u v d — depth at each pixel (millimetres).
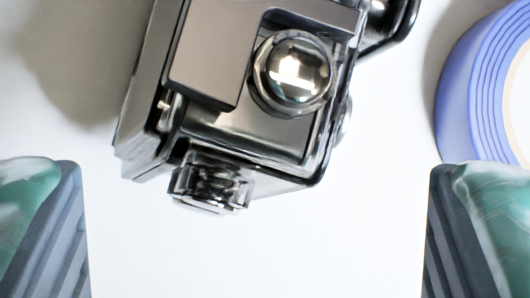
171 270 227
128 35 229
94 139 226
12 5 224
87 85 226
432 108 246
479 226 104
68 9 227
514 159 229
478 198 108
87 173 224
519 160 229
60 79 225
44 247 104
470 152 230
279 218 234
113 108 227
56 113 224
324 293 235
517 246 99
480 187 110
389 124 243
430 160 244
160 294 226
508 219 104
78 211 116
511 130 229
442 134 241
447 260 106
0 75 222
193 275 228
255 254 232
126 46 229
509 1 254
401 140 243
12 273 96
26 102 223
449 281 105
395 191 242
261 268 232
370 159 241
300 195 236
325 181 238
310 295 234
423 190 243
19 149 221
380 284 238
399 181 242
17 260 98
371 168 241
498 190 109
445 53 248
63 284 109
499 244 100
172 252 227
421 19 247
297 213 235
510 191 109
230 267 230
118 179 226
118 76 228
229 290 230
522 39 232
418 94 245
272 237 233
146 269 226
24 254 99
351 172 239
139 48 230
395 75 244
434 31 248
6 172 112
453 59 242
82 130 225
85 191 224
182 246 228
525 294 92
